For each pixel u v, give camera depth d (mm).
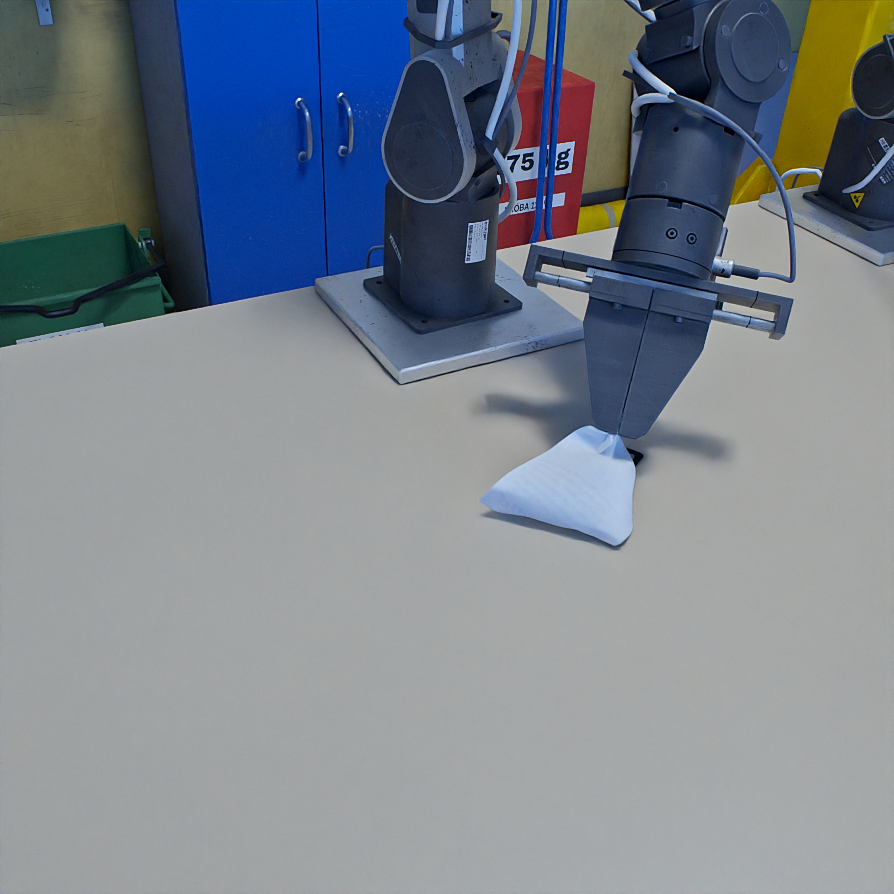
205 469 552
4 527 505
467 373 649
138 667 431
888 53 787
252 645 444
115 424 585
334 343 676
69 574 478
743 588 488
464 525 520
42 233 2000
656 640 456
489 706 421
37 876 349
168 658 436
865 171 854
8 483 535
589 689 431
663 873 359
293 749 399
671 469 569
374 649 445
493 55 618
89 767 387
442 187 609
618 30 2416
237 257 1841
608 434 537
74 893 344
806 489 558
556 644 452
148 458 559
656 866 361
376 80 1781
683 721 418
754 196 2326
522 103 1937
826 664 447
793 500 549
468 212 635
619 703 425
